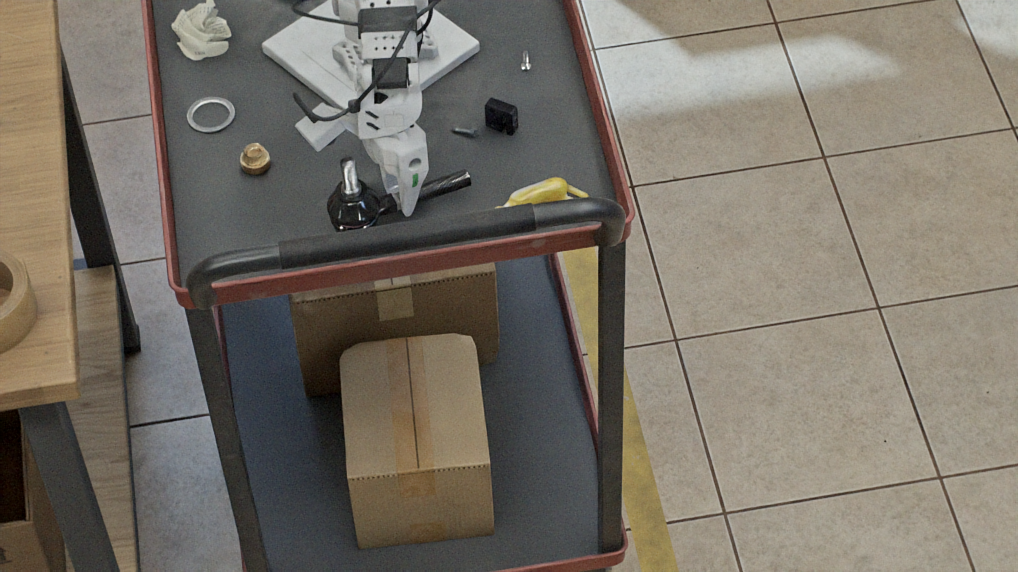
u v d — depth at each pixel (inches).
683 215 127.86
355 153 88.89
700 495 115.46
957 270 124.53
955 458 116.39
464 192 87.34
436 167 88.25
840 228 126.82
